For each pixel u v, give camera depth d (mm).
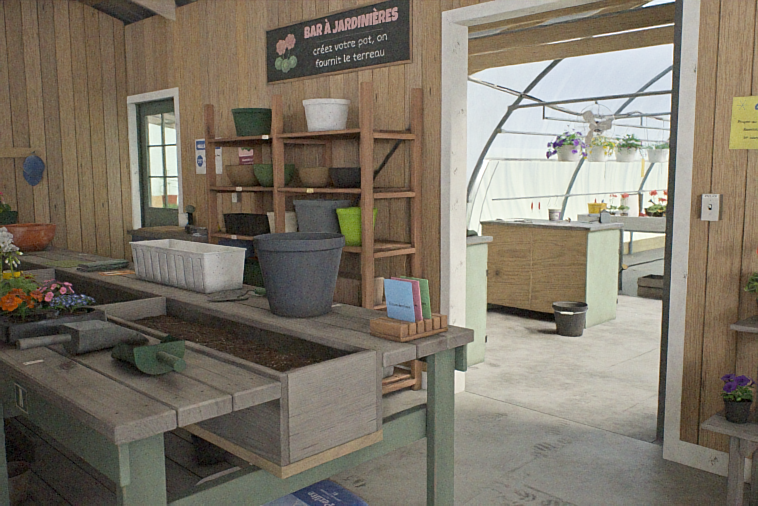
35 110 6269
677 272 3123
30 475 2613
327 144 4678
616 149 8250
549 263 6111
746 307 2934
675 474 3078
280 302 2184
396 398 4133
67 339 1740
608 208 8131
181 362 1478
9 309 1823
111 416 1307
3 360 1713
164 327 2301
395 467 3170
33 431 3061
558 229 6015
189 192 6161
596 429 3618
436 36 4003
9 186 6167
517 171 8361
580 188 9672
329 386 1628
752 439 2438
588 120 6592
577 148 7256
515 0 3597
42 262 3580
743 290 2937
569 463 3201
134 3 6371
